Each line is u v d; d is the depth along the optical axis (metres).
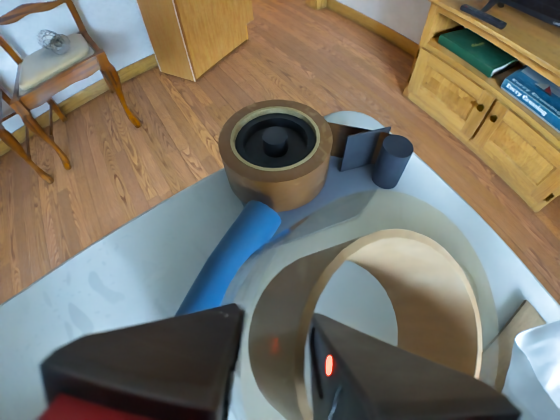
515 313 0.219
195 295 0.198
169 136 1.351
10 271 1.018
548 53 0.782
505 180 1.177
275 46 1.721
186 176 1.227
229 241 0.218
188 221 0.275
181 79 1.582
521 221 1.082
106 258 0.258
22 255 1.056
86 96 1.518
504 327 0.214
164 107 1.462
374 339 0.070
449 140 1.304
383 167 0.261
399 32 1.650
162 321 0.060
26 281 0.997
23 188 1.243
